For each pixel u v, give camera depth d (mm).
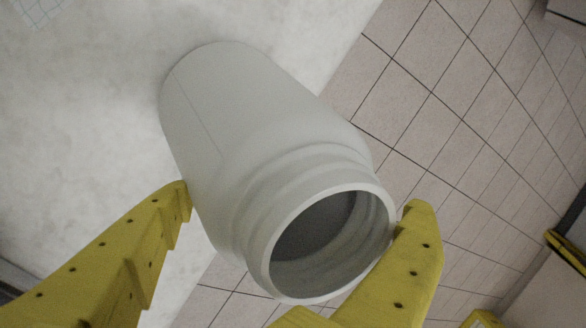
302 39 163
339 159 95
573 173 2492
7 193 135
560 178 2410
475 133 1740
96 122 141
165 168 163
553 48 1741
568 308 2474
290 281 105
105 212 160
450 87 1534
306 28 162
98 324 70
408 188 1700
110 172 153
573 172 2484
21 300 69
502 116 1779
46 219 148
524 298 2749
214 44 143
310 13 159
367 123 1431
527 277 2835
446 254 2119
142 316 194
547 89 1865
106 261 83
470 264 2321
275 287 93
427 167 1692
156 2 132
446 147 1690
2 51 113
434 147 1653
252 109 102
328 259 112
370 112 1414
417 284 81
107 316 74
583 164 2521
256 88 110
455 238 2082
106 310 74
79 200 152
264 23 153
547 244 2852
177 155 121
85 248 87
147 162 158
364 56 1294
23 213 142
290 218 84
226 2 143
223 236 100
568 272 2569
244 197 92
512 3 1481
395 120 1484
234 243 97
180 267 190
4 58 115
